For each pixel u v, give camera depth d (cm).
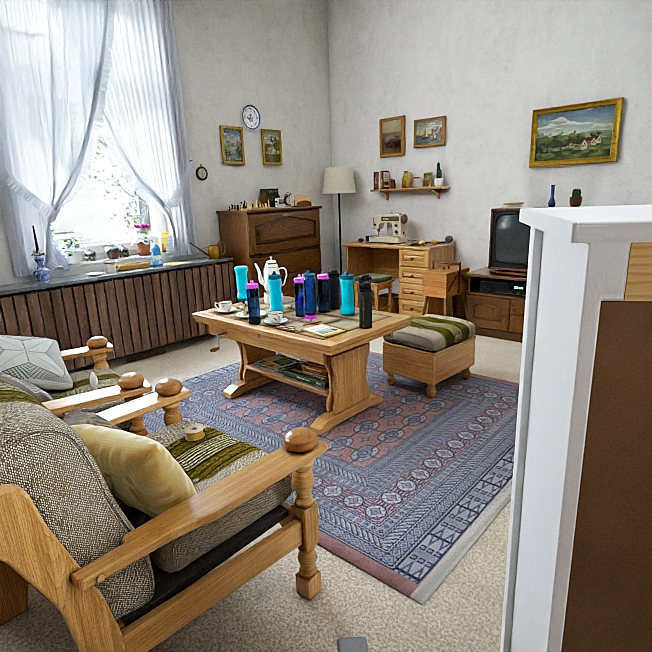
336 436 265.6
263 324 281.7
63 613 102.5
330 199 580.4
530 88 412.0
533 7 397.5
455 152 468.5
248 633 148.6
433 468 231.3
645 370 60.6
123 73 382.7
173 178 430.5
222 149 459.5
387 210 535.2
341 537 187.4
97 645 109.4
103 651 110.8
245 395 325.4
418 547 180.5
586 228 58.1
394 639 144.7
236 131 468.9
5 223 340.2
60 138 353.3
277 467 138.5
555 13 388.0
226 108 458.8
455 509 201.1
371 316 263.5
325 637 146.2
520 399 104.6
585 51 379.8
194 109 435.2
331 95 552.9
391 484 220.0
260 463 141.0
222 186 468.5
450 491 213.2
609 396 62.5
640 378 61.0
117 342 387.3
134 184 404.6
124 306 386.9
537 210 88.4
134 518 136.0
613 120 374.6
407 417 284.4
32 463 96.8
